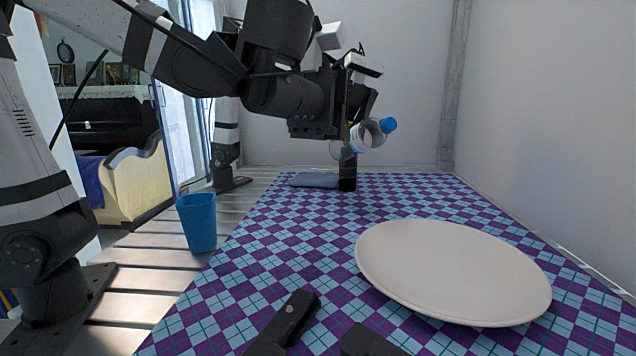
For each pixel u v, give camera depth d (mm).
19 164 281
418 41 924
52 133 782
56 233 299
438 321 333
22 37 706
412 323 331
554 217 504
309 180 824
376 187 818
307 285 401
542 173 536
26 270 295
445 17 895
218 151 764
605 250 406
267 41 276
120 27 256
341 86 378
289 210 667
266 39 275
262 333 300
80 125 3718
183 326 334
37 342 305
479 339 308
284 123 1056
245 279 417
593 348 294
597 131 421
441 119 983
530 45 574
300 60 295
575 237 459
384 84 976
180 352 300
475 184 806
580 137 451
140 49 256
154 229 586
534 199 558
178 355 296
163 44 258
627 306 350
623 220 381
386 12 909
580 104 452
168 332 326
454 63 897
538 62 550
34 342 305
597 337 307
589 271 420
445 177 900
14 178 282
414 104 985
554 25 509
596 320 329
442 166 973
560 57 494
